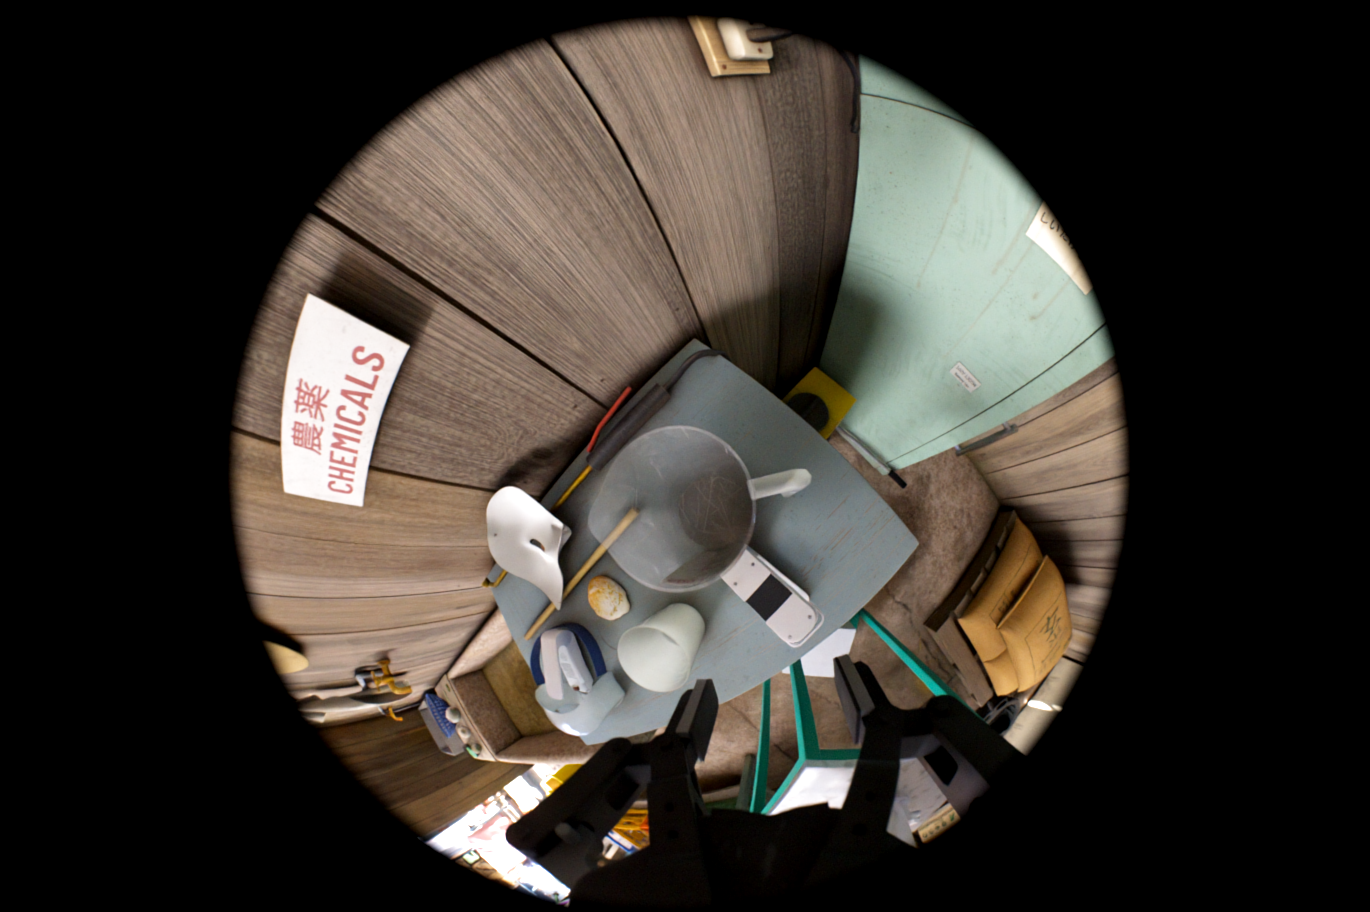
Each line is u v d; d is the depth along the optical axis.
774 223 0.232
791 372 0.727
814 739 0.178
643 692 0.243
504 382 0.205
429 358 0.129
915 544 0.181
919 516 0.771
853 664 0.064
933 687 0.195
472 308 0.131
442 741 0.586
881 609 0.750
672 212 0.166
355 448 0.095
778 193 0.186
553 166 0.079
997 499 0.577
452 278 0.101
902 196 0.124
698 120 0.079
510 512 0.303
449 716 0.469
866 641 0.736
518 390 0.219
